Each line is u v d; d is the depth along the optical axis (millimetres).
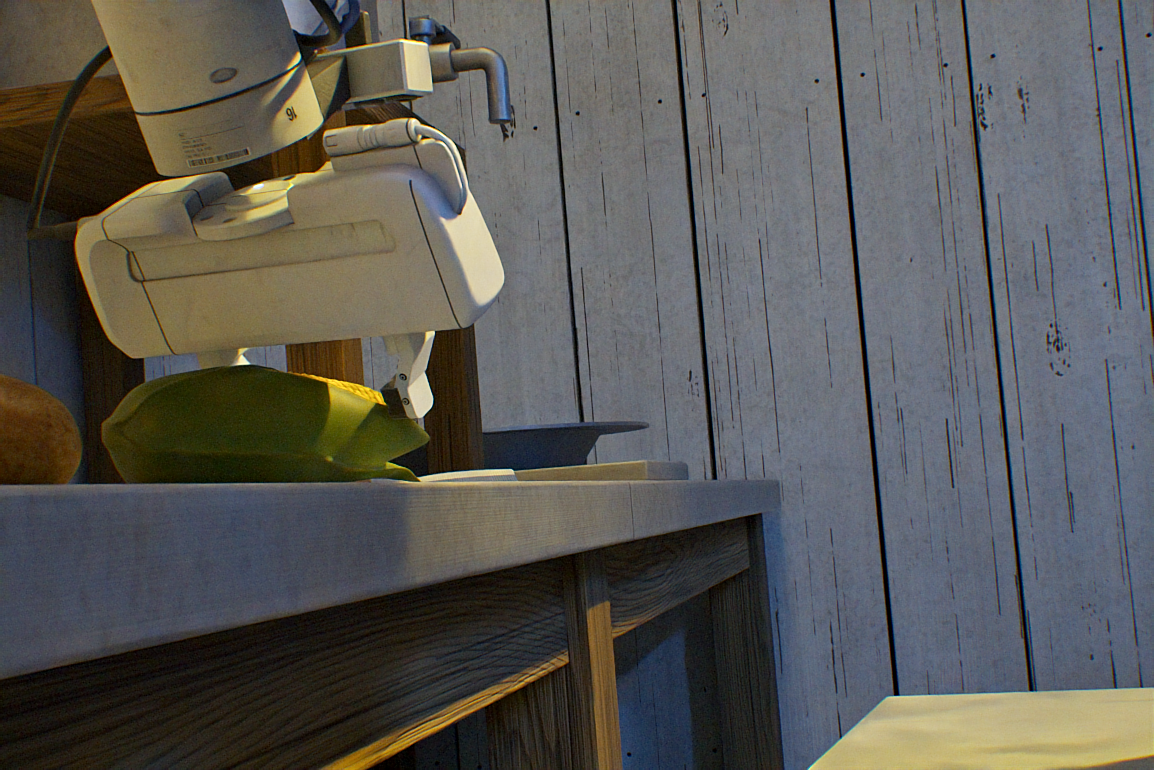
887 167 2184
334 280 725
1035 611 2110
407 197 691
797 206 2202
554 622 973
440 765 2258
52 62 1265
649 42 2258
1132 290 2109
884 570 2203
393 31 2335
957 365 2151
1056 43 2146
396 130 692
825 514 2170
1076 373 2117
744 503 1703
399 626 689
